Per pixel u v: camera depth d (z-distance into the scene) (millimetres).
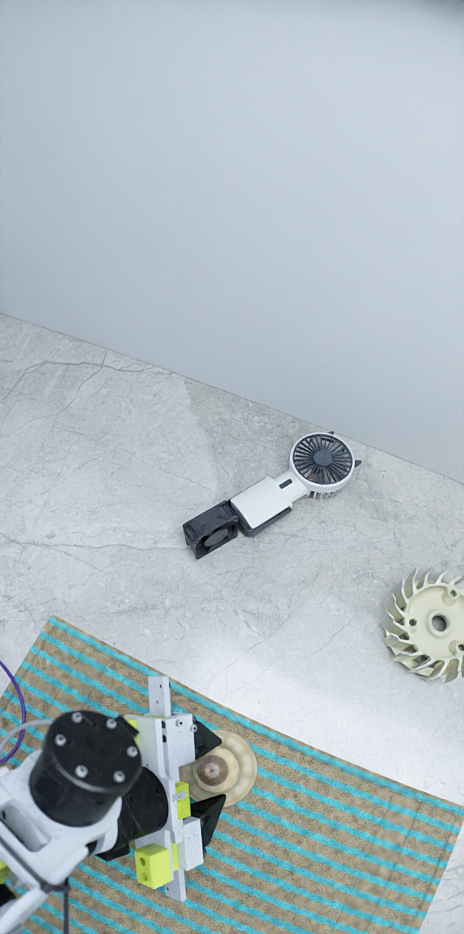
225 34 339
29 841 271
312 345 599
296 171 424
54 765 262
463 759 498
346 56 320
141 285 643
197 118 417
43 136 498
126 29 361
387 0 271
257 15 316
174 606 594
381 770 498
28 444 709
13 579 609
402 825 464
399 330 521
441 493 665
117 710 530
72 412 737
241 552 627
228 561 621
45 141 503
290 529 642
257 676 553
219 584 607
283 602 595
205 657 564
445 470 668
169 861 355
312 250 489
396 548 627
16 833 282
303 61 336
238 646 570
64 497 666
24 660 556
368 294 502
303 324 578
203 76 379
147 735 392
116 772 276
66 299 736
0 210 629
